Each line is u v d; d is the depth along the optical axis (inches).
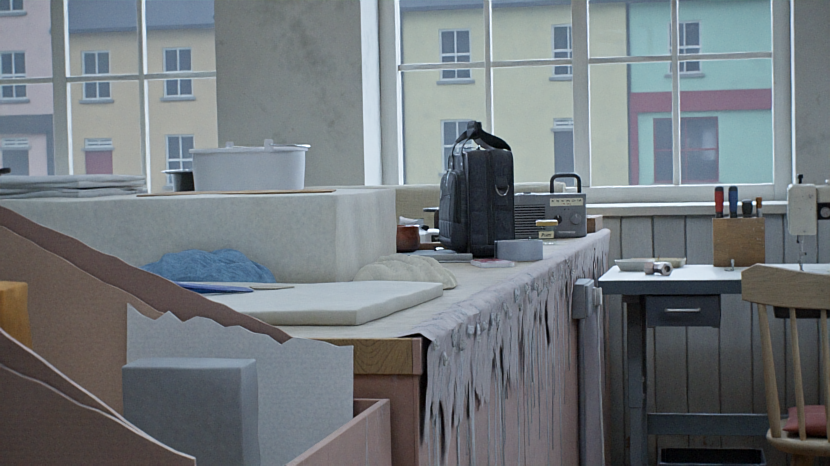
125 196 131.96
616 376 208.60
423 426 84.24
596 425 184.25
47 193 129.08
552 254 152.32
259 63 216.69
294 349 82.38
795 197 171.59
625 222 207.28
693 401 206.63
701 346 206.05
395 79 223.65
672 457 188.72
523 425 122.76
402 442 83.19
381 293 101.13
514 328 114.98
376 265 113.52
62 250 85.88
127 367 77.04
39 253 85.95
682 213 204.70
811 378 203.33
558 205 182.33
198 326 83.57
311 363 82.14
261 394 82.62
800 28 201.35
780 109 212.71
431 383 83.89
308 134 215.74
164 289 84.51
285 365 82.43
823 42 200.85
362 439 76.14
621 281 167.74
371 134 218.56
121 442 59.48
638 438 173.76
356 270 125.97
